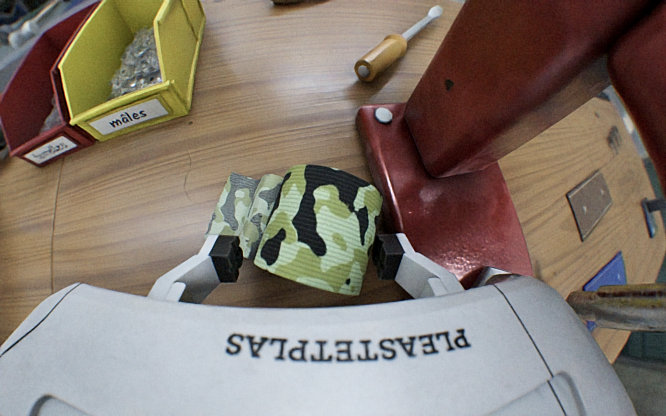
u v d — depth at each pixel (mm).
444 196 134
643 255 179
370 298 132
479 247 126
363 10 227
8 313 75
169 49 122
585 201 179
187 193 139
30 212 110
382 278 101
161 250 125
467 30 70
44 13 253
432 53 213
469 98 82
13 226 101
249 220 118
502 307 56
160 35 107
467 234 128
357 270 91
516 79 57
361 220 94
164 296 61
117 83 141
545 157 190
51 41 113
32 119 108
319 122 166
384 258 96
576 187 183
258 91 170
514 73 57
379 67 166
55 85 89
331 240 86
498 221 133
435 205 131
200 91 165
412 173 136
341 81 182
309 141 160
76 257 111
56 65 84
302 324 53
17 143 93
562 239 161
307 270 81
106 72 139
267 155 153
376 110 145
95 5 111
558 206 173
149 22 170
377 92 182
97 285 109
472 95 80
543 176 181
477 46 69
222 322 50
